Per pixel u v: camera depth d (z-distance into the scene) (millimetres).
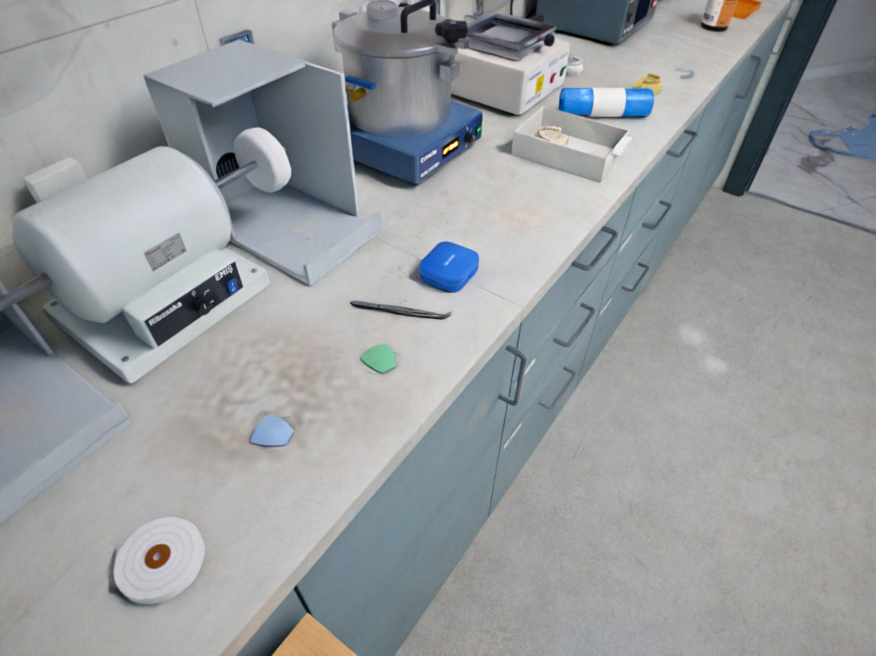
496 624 1328
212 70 765
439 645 1294
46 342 743
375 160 1017
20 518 572
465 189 1018
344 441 643
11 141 729
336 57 1141
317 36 1077
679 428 1725
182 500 589
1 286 627
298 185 979
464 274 813
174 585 516
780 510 1538
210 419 662
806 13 2083
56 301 755
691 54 1508
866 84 3626
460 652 1285
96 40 761
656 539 1478
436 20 946
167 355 721
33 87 723
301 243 881
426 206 978
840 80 3662
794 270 2269
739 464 1639
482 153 1111
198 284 708
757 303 2127
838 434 1715
